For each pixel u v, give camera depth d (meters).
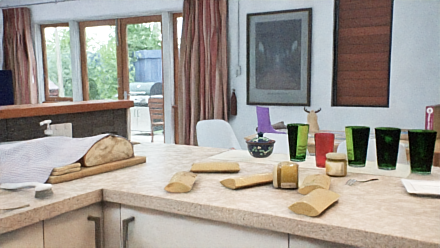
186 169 1.668
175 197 1.281
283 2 5.129
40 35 7.363
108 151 1.678
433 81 4.443
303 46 5.043
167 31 5.989
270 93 5.302
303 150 1.772
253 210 1.150
